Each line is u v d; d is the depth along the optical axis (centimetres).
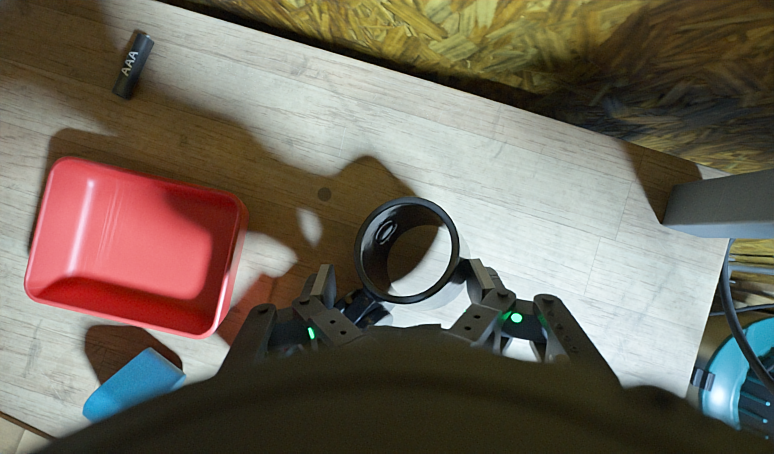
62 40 25.6
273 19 32.3
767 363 71.0
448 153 25.6
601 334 25.5
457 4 23.4
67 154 25.5
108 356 25.3
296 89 25.6
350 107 25.6
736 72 21.9
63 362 25.3
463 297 25.5
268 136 25.6
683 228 24.4
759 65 20.8
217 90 25.6
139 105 25.6
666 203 25.6
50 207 22.8
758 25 18.2
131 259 25.1
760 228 19.7
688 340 25.5
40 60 25.6
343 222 25.5
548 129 25.7
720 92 24.1
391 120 25.6
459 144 25.6
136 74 24.9
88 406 20.7
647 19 20.0
